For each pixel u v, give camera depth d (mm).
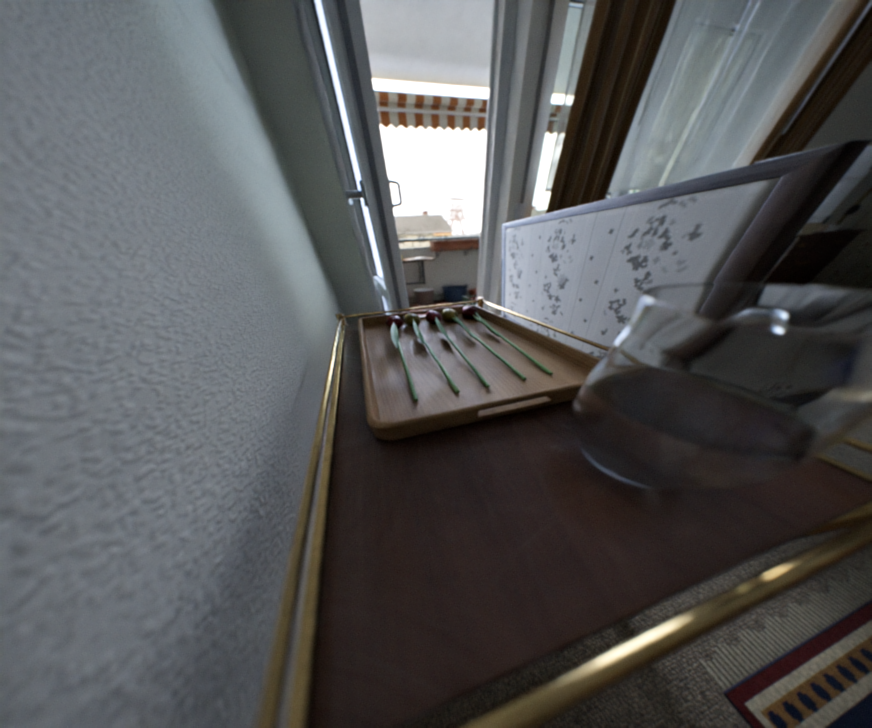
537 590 126
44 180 139
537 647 108
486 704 394
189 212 265
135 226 191
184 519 162
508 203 1329
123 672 113
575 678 85
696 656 426
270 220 556
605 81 969
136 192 202
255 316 346
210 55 481
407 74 1948
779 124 1297
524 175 1248
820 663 409
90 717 100
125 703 111
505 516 161
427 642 112
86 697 100
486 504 169
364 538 153
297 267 679
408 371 331
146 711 117
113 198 179
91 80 190
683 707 381
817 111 1284
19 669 87
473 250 3040
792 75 1244
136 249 186
